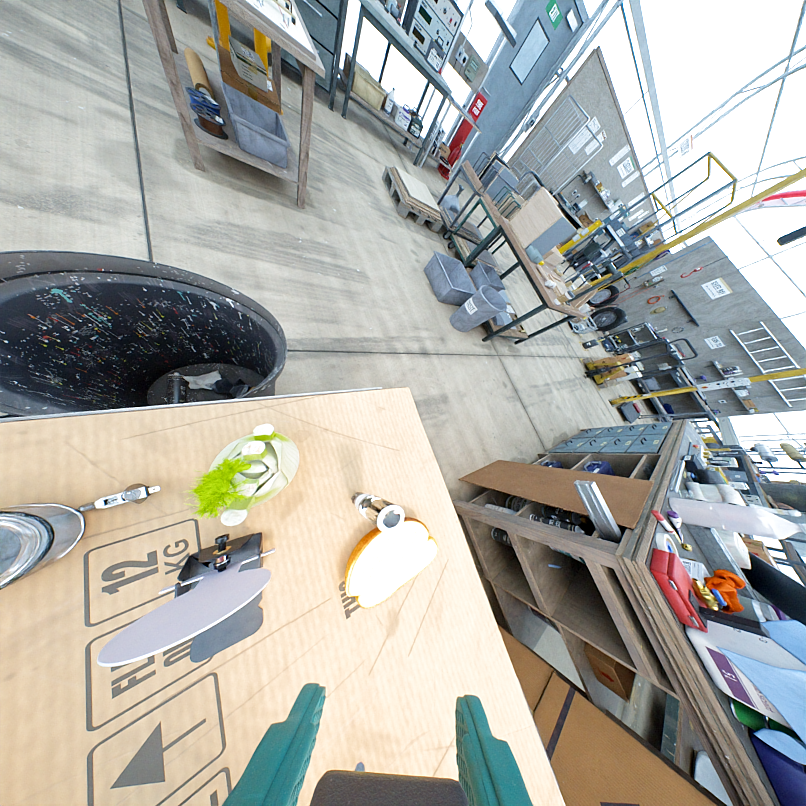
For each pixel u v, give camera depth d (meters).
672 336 5.083
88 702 0.151
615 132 3.807
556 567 1.025
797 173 2.422
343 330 1.428
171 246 1.077
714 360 4.673
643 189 5.111
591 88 3.175
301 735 0.074
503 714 0.285
